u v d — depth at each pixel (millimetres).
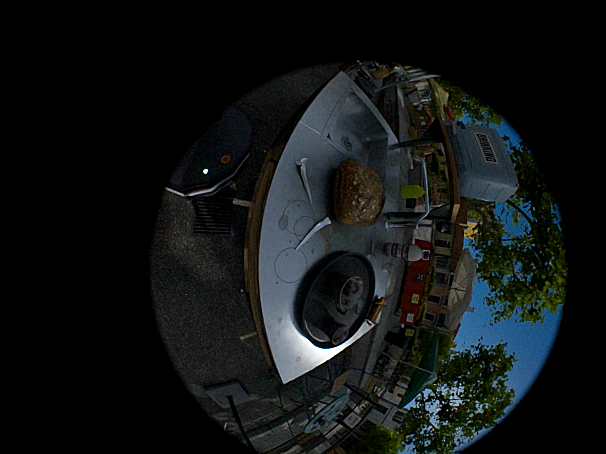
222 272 516
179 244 223
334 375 1836
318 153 184
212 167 192
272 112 326
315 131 155
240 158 290
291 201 180
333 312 324
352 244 341
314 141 165
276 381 875
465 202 355
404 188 1307
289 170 156
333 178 236
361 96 175
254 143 400
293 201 183
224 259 519
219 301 501
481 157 169
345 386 2098
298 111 240
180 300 238
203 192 233
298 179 176
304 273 237
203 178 179
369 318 497
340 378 1154
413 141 421
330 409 584
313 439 469
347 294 309
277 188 152
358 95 165
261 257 162
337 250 300
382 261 520
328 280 283
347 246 326
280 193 160
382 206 276
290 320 223
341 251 312
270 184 141
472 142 167
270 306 185
